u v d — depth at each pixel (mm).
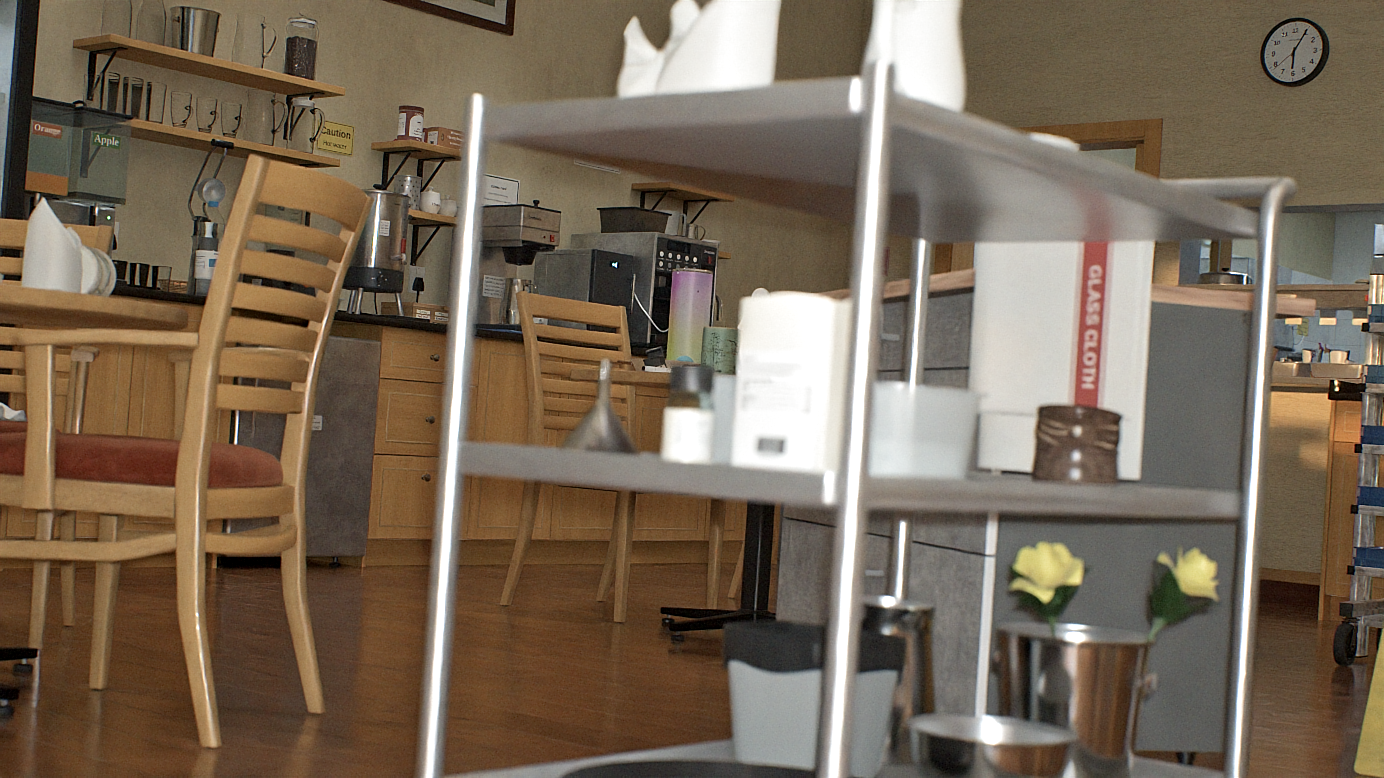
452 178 7854
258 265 3120
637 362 5325
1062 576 2066
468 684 3966
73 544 3088
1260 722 4239
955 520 3078
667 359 5545
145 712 3330
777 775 2009
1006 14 9379
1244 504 2186
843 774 1538
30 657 3721
